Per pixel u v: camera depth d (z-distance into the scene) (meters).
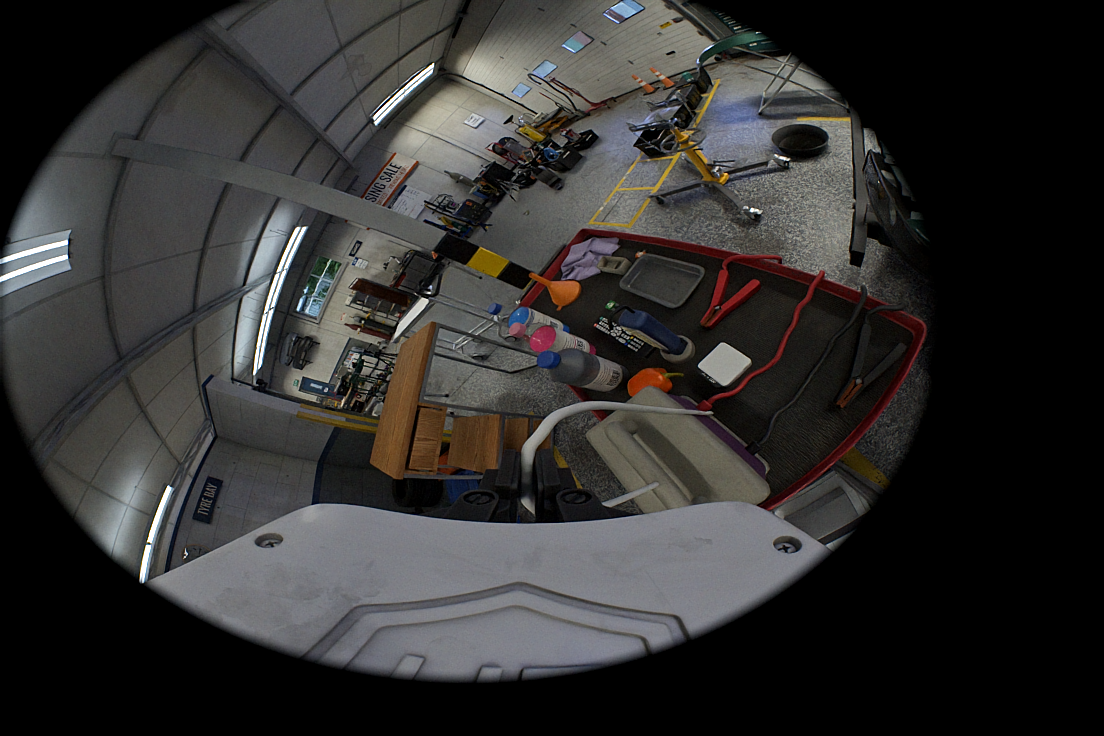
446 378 3.174
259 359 5.189
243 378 5.177
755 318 0.292
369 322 7.163
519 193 4.348
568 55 1.865
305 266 5.955
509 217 4.126
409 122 4.481
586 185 2.485
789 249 0.628
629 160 1.941
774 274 0.270
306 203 0.978
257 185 0.848
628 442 0.207
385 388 5.517
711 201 1.085
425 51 2.159
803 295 0.214
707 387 0.327
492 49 2.199
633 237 0.612
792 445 0.147
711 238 1.065
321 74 1.330
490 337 2.769
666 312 0.470
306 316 6.891
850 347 0.120
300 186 0.920
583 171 2.675
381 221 1.122
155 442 1.657
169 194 1.088
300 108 1.518
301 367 7.243
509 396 2.030
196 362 2.825
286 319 6.743
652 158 1.649
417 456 0.971
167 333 1.854
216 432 1.608
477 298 3.576
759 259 0.282
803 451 0.126
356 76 1.829
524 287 1.494
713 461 0.152
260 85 0.855
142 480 1.083
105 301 0.863
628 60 1.459
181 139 0.756
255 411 1.544
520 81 3.208
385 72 2.138
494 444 1.218
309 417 1.678
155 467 1.489
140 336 1.446
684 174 1.305
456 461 1.389
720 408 0.287
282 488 1.558
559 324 0.688
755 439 0.206
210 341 3.228
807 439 0.131
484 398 2.302
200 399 3.193
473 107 4.466
